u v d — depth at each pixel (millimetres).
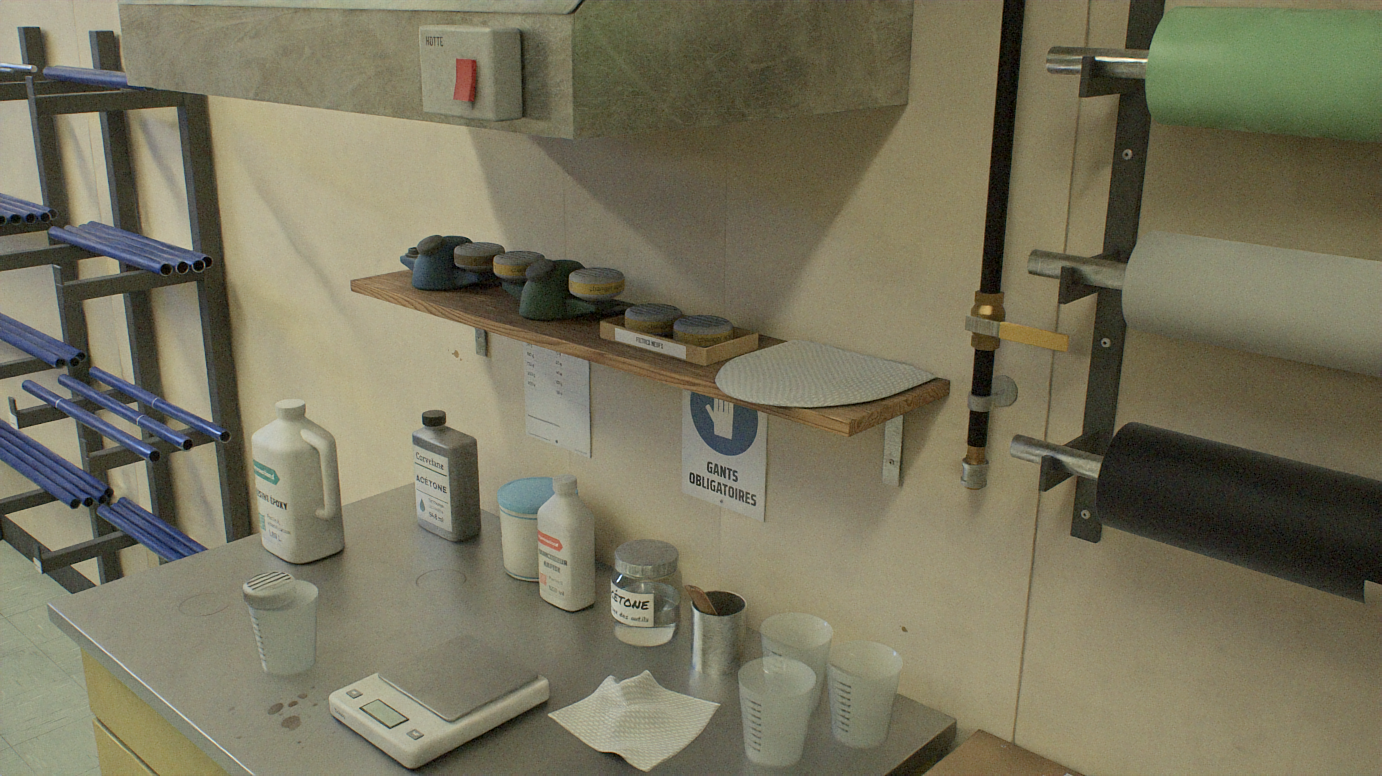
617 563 1636
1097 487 1143
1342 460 1132
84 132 2894
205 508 2889
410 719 1429
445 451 1910
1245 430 1187
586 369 1831
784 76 1194
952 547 1454
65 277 3080
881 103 1323
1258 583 1211
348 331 2275
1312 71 942
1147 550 1285
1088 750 1387
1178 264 1060
